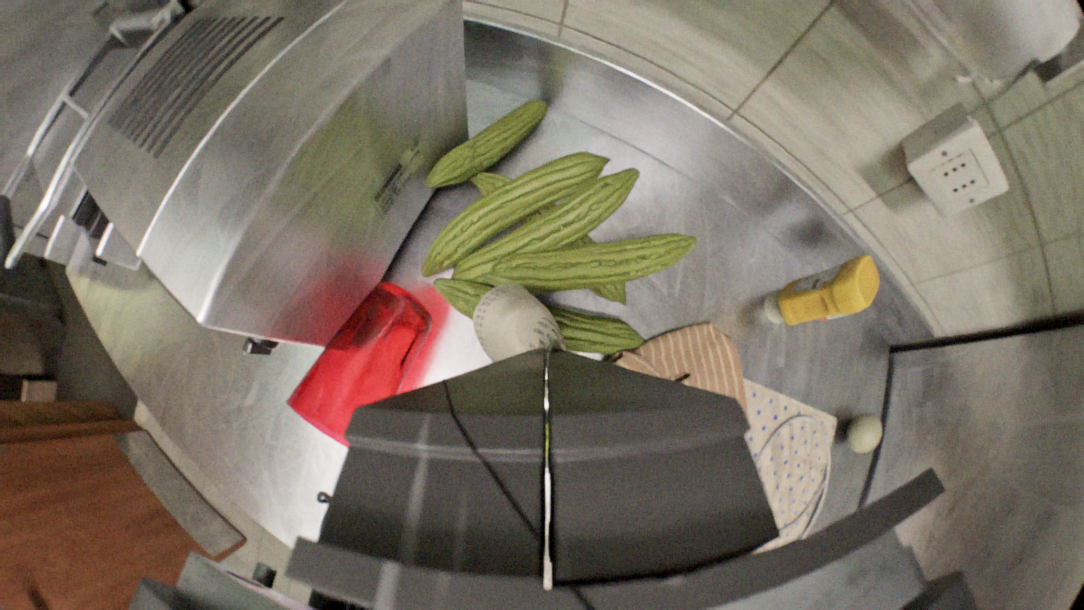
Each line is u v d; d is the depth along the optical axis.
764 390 0.316
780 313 0.321
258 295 0.131
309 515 0.236
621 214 0.339
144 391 0.224
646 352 0.299
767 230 0.362
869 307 0.341
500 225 0.272
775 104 0.221
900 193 0.191
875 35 0.103
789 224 0.327
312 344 0.203
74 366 0.773
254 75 0.124
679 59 0.237
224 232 0.104
